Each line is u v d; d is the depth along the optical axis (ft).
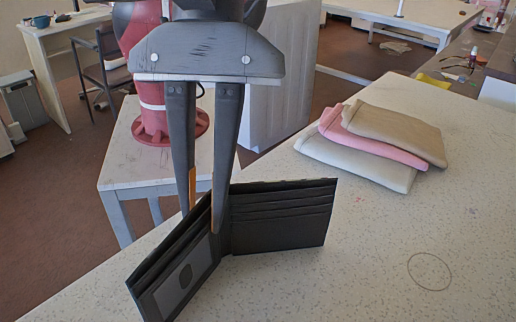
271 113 6.365
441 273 0.982
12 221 4.970
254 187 0.922
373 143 1.468
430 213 1.209
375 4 8.035
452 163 1.480
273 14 5.174
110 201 2.225
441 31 6.175
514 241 1.075
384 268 1.011
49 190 5.641
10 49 9.349
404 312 0.879
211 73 0.714
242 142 6.415
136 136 2.572
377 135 1.485
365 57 11.809
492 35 5.893
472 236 1.104
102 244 4.680
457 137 1.678
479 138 1.675
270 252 1.074
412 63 11.527
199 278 0.941
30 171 6.096
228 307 0.908
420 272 0.990
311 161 1.487
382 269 1.008
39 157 6.496
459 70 3.940
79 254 4.505
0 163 6.298
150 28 1.847
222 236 0.996
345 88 9.352
